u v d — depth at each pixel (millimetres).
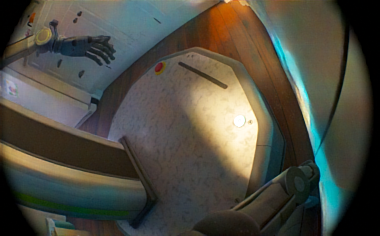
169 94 451
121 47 1056
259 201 57
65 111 1378
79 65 1128
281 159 366
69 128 365
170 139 395
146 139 452
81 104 1377
